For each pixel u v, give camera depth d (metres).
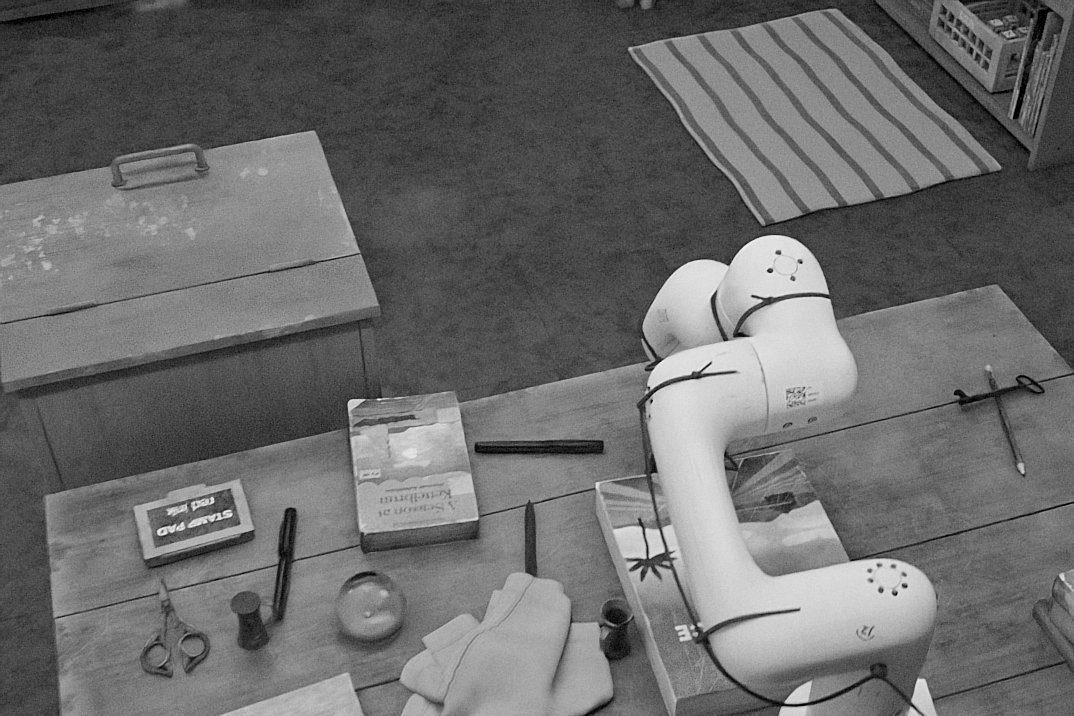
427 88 3.565
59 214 1.691
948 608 1.411
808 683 1.256
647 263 3.028
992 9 3.601
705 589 1.079
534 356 2.813
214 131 3.433
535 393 1.649
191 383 1.557
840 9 3.836
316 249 1.633
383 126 3.439
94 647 1.390
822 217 3.141
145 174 1.751
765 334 1.168
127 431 1.573
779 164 3.285
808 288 1.171
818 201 3.166
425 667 1.352
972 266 3.005
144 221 1.678
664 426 1.128
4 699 2.232
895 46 3.686
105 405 1.541
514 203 3.196
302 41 3.748
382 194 3.229
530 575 1.416
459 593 1.433
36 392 1.503
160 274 1.603
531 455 1.575
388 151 3.358
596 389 1.653
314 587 1.441
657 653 1.331
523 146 3.366
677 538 1.120
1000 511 1.504
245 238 1.651
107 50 3.728
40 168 3.326
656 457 1.145
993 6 3.591
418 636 1.394
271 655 1.380
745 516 1.452
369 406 1.591
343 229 1.661
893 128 3.390
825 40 3.702
